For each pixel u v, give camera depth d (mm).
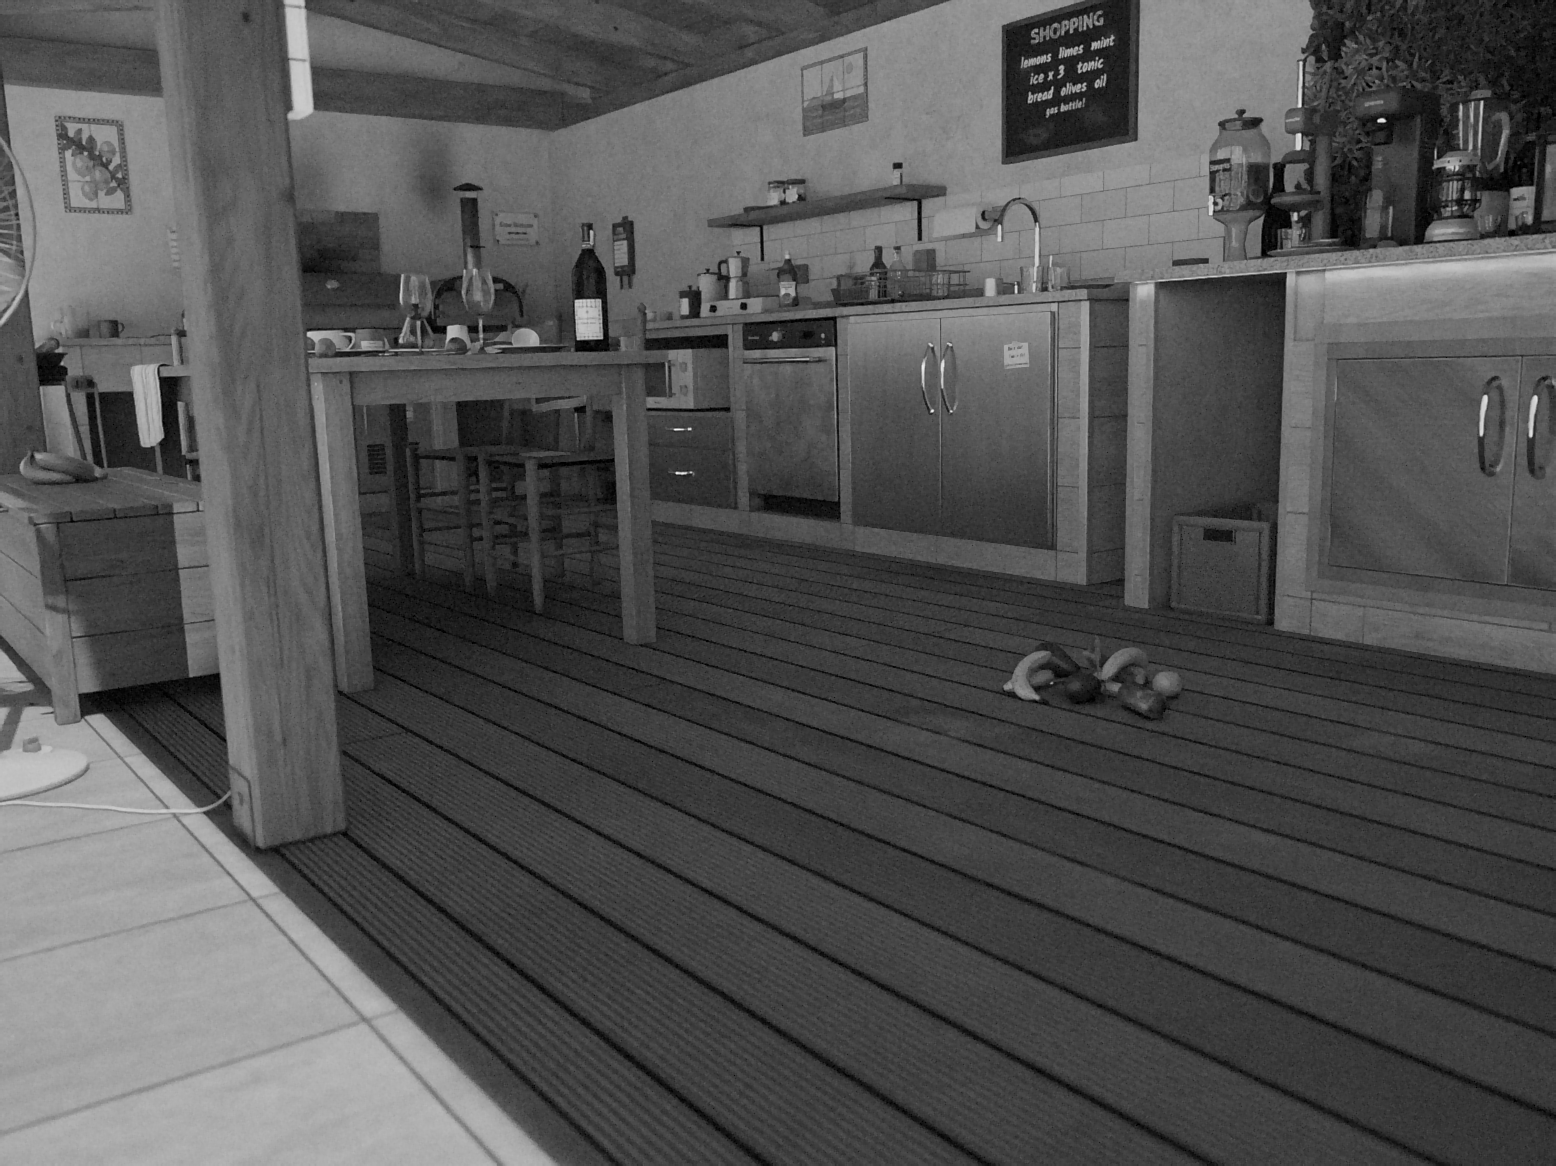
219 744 2668
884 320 4781
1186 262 3617
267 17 1916
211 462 2001
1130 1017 1475
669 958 1655
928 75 5378
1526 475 2906
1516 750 2388
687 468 5910
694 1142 1261
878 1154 1236
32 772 2426
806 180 6077
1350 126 3932
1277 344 3984
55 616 2815
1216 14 4310
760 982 1584
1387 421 3143
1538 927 1669
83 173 6570
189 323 2006
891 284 5392
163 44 1932
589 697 2959
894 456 4796
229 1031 1499
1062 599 3970
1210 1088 1328
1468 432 2995
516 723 2763
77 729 2812
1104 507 4193
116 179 6658
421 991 1582
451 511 4428
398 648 3546
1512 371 2903
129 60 6441
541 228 8024
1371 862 1900
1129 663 2849
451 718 2820
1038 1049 1411
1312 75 4012
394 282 7045
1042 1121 1282
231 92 1900
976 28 5142
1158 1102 1305
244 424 1965
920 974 1590
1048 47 4852
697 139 6728
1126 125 4621
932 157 5416
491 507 4269
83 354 6066
